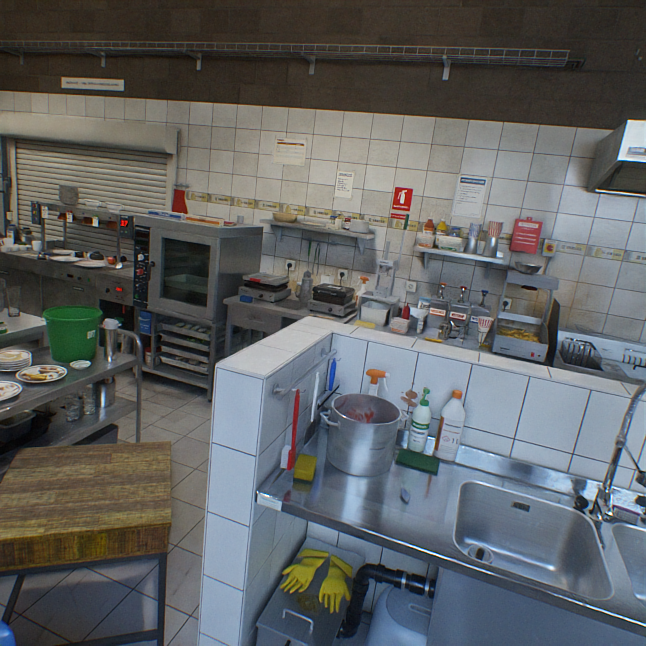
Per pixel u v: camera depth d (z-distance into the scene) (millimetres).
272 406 1420
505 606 1216
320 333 1814
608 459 1615
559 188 3388
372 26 3613
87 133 4441
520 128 3398
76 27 4523
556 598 1157
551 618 1179
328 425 1884
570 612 1160
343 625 1708
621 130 2638
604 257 3375
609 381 1672
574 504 1562
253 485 1417
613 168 2742
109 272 4136
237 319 3710
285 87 3939
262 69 3976
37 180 4999
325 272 4129
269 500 1397
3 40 4859
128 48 4176
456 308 3516
